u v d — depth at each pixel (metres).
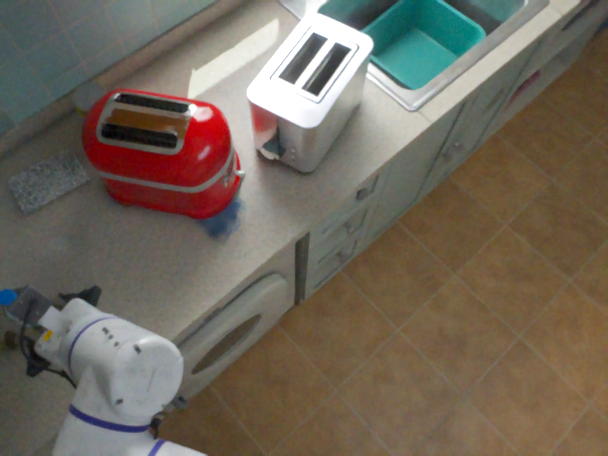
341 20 1.440
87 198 1.088
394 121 1.179
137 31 1.153
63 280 1.013
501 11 1.439
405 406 1.774
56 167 1.105
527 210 2.091
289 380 1.805
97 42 1.097
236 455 1.704
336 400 1.780
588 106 2.312
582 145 2.225
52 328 0.669
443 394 1.792
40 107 1.115
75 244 1.044
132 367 0.565
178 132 0.910
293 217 1.076
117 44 1.140
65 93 1.136
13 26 0.937
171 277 1.019
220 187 1.009
